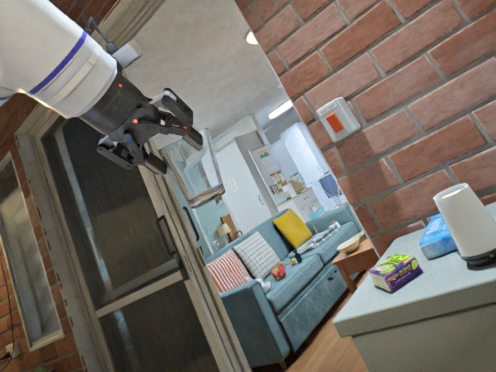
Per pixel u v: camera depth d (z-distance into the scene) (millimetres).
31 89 449
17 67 430
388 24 1039
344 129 1073
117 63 571
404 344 658
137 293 1883
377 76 1061
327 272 3514
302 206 5982
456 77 947
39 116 2386
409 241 941
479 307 590
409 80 1011
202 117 5608
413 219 1017
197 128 6056
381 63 1052
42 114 2381
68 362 2121
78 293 2187
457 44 941
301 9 1194
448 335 616
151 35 2823
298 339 2912
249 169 6280
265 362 2823
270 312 2897
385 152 1055
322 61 1157
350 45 1103
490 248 611
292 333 2908
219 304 1665
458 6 940
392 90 1038
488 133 908
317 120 1176
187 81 4016
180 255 1685
